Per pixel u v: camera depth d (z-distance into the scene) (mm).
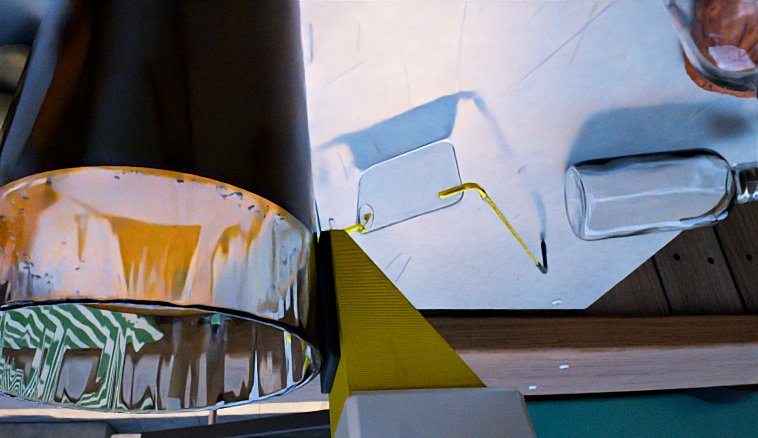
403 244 361
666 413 2749
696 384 678
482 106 254
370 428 95
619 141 284
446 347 113
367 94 242
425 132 267
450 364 111
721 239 639
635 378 624
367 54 223
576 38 224
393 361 109
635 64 239
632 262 410
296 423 3092
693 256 621
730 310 594
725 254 632
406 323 116
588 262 404
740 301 602
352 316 115
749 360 603
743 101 264
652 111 266
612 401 2750
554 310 557
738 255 631
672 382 657
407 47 222
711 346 547
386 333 113
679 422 2733
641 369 593
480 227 349
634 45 229
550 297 457
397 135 267
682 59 238
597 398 2760
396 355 110
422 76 236
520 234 361
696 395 2778
